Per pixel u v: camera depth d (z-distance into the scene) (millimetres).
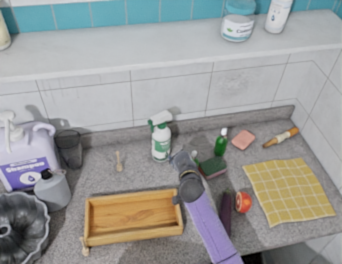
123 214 1152
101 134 1313
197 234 1129
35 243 1074
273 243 1123
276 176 1302
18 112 1168
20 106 1151
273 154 1380
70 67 867
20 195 1094
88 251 1053
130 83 1190
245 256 1864
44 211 1081
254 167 1322
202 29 1024
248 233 1142
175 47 953
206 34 1007
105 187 1232
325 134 1315
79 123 1274
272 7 980
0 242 1005
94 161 1308
